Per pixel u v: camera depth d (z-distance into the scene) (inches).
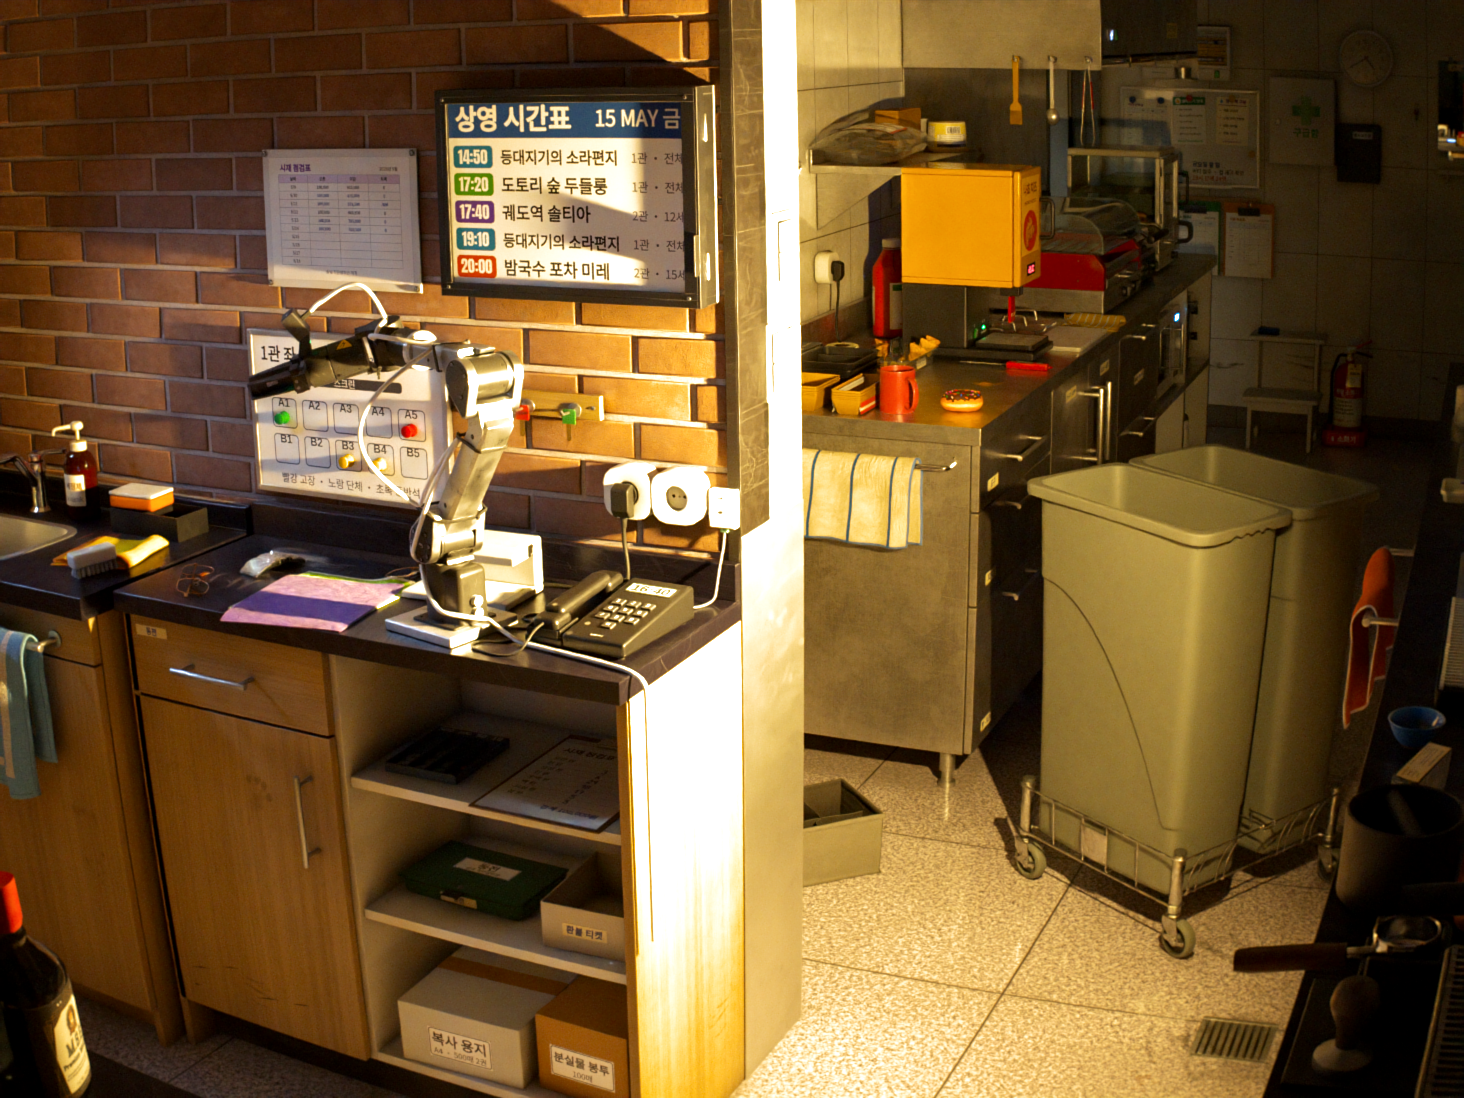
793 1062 117.96
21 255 132.54
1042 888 142.26
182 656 111.33
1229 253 298.55
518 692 117.16
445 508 101.61
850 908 140.84
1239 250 297.63
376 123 115.01
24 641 111.42
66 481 128.59
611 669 97.50
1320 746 135.30
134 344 128.41
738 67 103.55
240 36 119.05
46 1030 52.16
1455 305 282.04
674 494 109.30
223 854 113.35
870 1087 114.18
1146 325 218.80
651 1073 102.49
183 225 124.16
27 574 115.53
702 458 108.65
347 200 116.84
